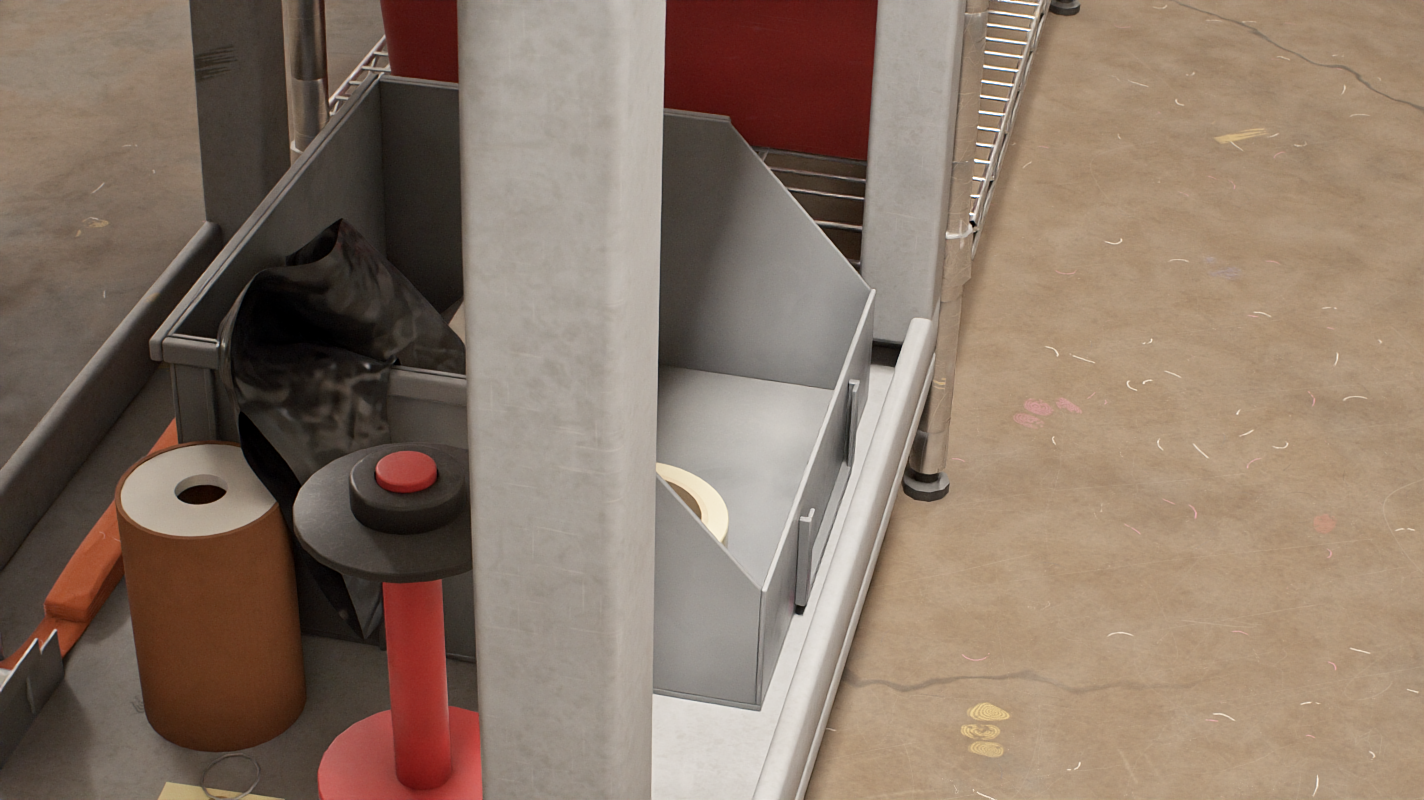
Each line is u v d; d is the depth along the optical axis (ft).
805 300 4.720
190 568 3.667
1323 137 7.097
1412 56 7.633
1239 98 7.277
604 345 2.155
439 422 3.832
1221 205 6.700
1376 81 7.452
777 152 5.372
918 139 4.583
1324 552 5.387
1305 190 6.809
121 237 6.259
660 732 3.984
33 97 6.916
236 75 4.776
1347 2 7.958
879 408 4.803
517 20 1.991
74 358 5.771
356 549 2.968
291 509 3.743
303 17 5.079
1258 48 7.592
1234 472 5.626
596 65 2.001
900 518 5.406
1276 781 4.753
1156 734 4.852
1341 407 5.883
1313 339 6.138
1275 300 6.288
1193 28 7.686
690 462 4.594
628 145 2.055
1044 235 6.497
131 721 3.927
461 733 3.375
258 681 3.833
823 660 3.940
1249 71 7.444
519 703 2.409
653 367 2.298
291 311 3.816
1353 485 5.610
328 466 3.113
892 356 4.963
